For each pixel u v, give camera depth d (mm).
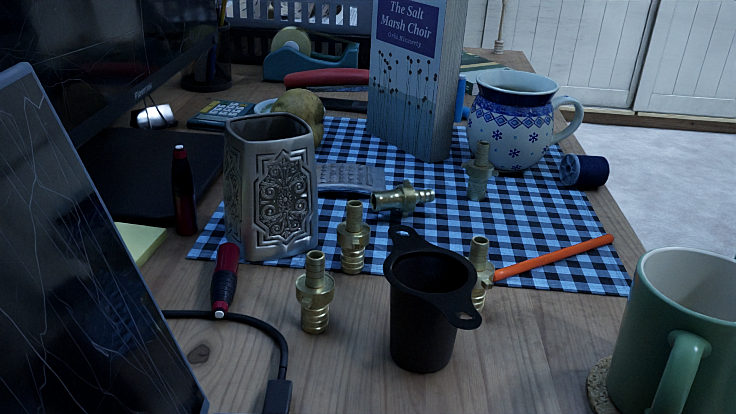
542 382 423
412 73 729
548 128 699
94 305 272
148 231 556
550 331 473
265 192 509
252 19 1068
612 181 2545
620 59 3037
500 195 678
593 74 3081
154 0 651
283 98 728
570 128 742
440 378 422
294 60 999
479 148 638
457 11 673
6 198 233
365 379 417
